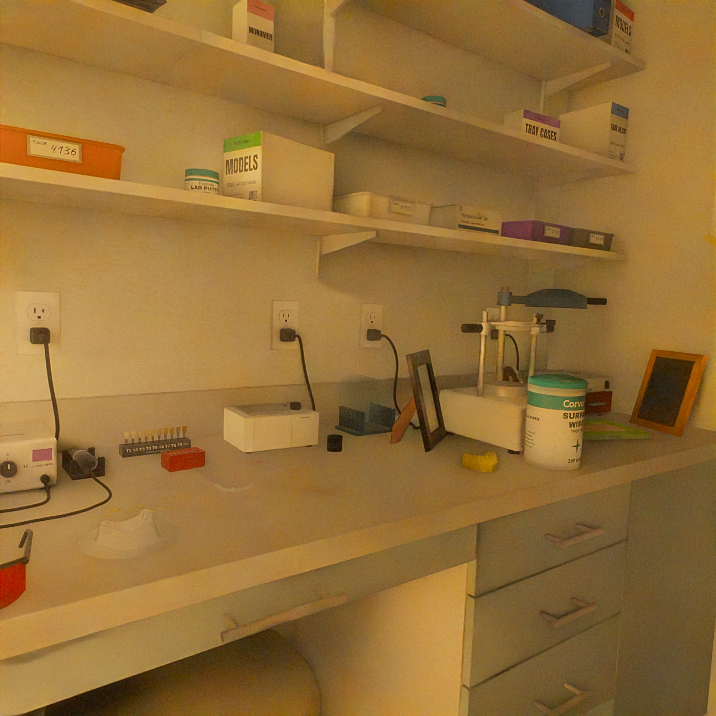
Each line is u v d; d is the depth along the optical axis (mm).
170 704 940
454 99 1608
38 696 599
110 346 1151
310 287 1403
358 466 1094
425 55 1533
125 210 1093
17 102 1021
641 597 1331
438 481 1024
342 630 1305
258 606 740
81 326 1117
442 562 932
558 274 1938
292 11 1301
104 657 633
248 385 1335
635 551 1293
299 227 1237
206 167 1224
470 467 1108
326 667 1363
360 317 1498
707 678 1591
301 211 1085
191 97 1192
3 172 809
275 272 1344
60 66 1053
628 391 1759
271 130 1301
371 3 1370
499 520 1005
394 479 1025
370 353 1532
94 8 854
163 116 1164
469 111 1646
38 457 890
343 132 1311
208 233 1242
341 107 1234
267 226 1245
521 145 1471
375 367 1547
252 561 703
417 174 1560
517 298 1463
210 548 721
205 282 1249
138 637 653
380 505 893
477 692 1019
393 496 937
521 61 1659
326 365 1455
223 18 1213
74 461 954
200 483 961
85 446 1127
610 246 1763
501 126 1372
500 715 1064
